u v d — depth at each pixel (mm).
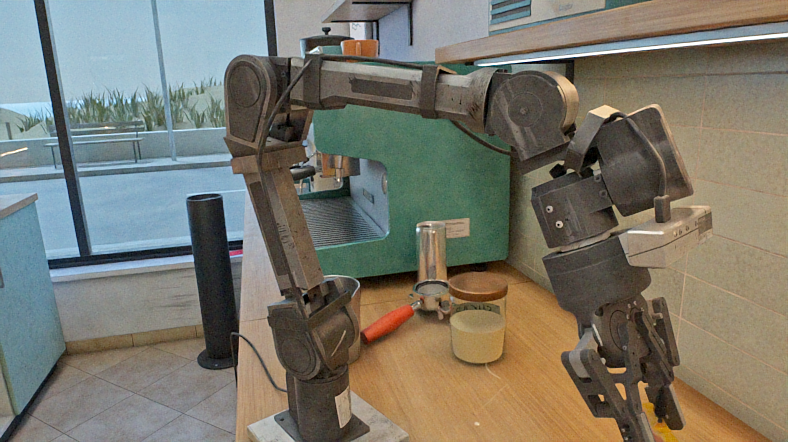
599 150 389
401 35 1921
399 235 1077
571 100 408
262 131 517
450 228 1103
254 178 556
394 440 608
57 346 2490
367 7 1851
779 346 581
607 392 372
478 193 1102
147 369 2567
